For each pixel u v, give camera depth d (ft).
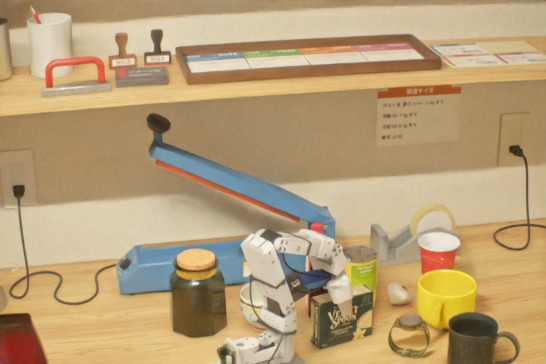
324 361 6.086
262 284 5.652
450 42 6.951
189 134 7.054
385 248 7.103
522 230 7.646
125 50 6.410
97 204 7.105
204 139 7.090
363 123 7.282
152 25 6.724
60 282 6.898
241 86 6.086
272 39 6.925
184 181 7.173
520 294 6.779
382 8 6.997
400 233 7.279
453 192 7.631
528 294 6.777
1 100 5.899
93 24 6.640
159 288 6.793
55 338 6.289
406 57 6.542
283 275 5.576
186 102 6.967
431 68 6.363
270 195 6.791
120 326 6.432
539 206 7.832
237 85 6.099
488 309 6.610
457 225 7.742
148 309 6.626
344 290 5.950
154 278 6.759
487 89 7.378
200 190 7.221
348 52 6.632
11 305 6.643
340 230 7.556
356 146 7.336
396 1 6.998
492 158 7.593
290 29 6.924
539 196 7.799
